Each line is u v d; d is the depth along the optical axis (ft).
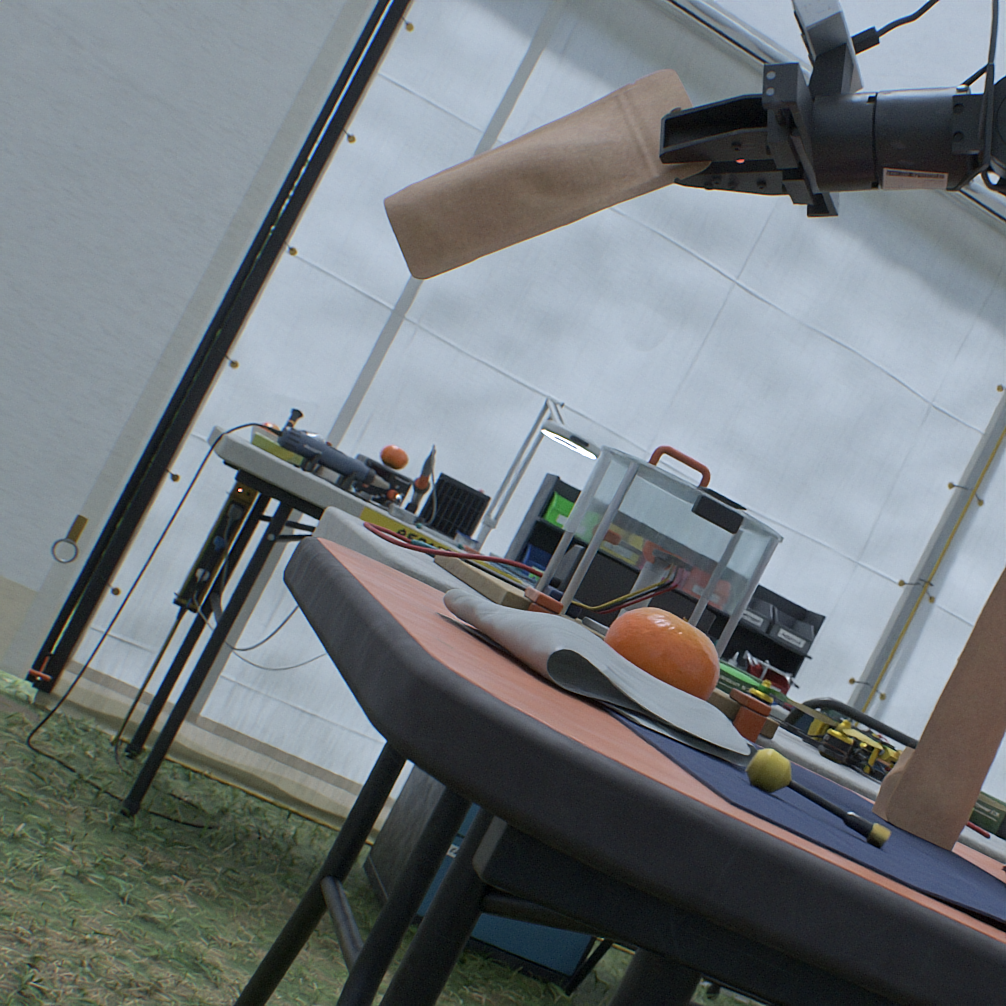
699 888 1.716
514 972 11.726
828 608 14.872
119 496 12.839
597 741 1.818
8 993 7.197
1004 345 15.077
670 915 1.917
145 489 12.865
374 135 13.080
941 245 14.763
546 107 13.470
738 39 13.891
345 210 13.085
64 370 12.595
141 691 12.311
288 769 13.529
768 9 13.802
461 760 1.730
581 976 11.942
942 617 15.247
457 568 5.008
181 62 12.570
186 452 12.954
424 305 13.383
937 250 14.759
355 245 13.144
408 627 2.091
